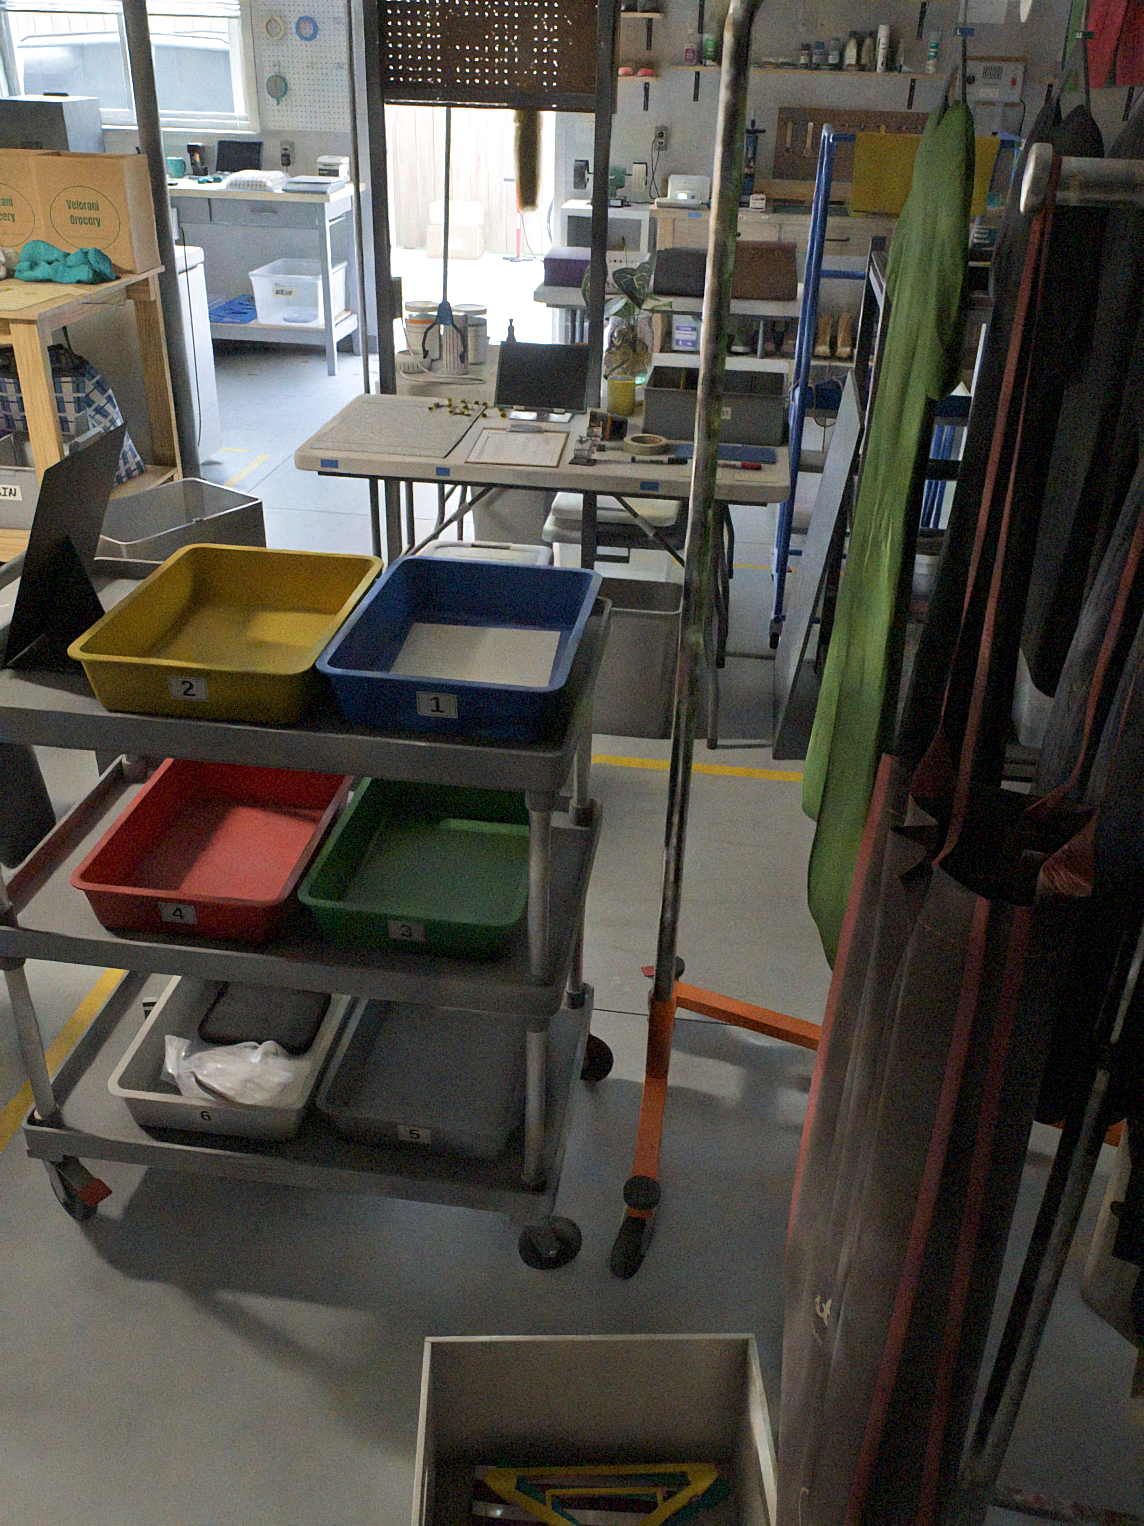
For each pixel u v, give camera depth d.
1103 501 1.518
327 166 6.790
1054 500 1.691
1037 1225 1.109
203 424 5.399
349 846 1.942
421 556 1.921
